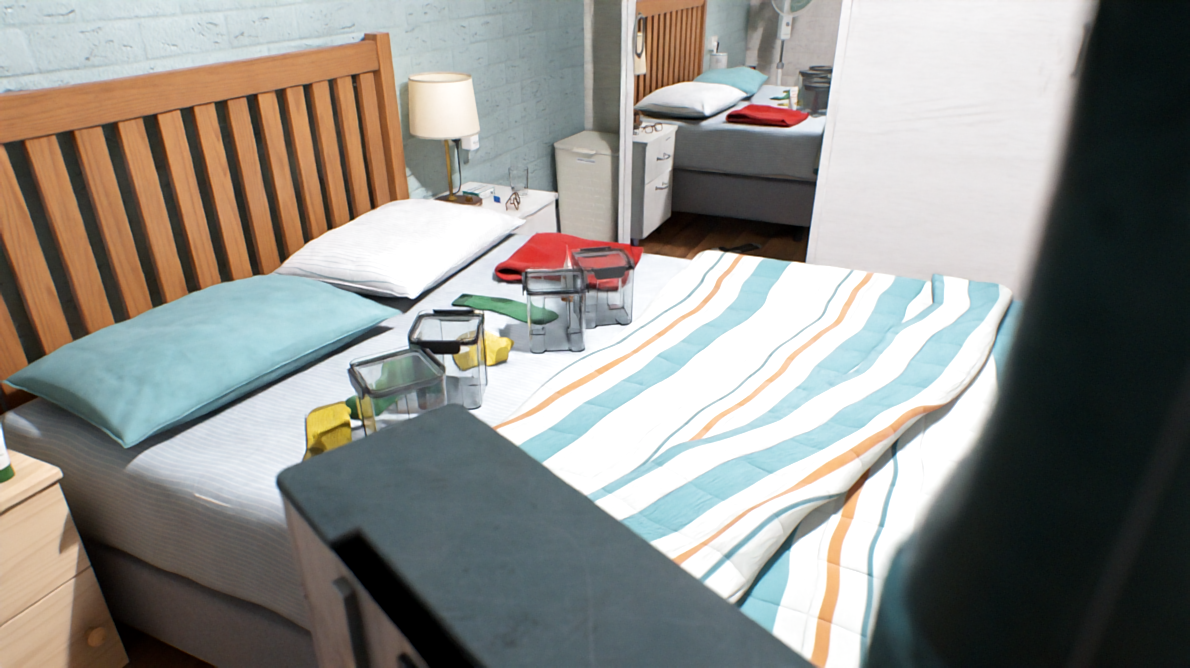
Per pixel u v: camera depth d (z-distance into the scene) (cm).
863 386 146.2
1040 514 6.8
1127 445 6.0
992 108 258.1
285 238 213.3
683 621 26.1
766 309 182.9
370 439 35.9
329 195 226.0
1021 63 249.5
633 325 173.4
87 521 145.9
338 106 223.2
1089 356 6.1
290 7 207.4
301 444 138.3
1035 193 263.3
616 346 160.9
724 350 164.1
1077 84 5.7
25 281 153.4
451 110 244.6
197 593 140.8
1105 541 6.3
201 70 179.0
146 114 168.9
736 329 173.1
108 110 161.1
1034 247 6.7
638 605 26.7
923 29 256.8
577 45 361.3
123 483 134.7
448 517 30.9
